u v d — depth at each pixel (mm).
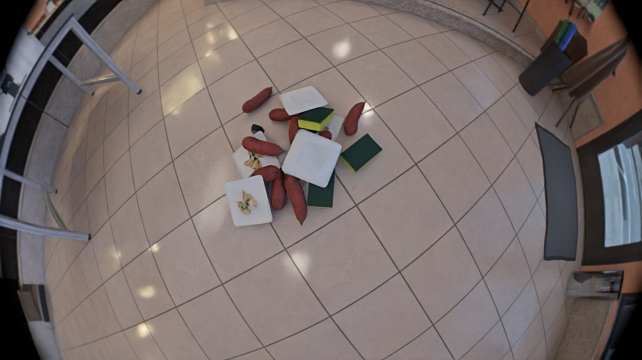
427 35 1020
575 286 476
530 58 886
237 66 942
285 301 657
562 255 622
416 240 709
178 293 649
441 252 693
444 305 633
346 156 759
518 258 659
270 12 1087
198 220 735
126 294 622
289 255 704
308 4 1105
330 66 923
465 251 688
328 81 897
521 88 938
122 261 669
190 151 815
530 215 711
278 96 878
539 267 630
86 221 715
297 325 631
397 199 751
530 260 648
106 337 510
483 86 915
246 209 701
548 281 597
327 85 890
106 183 781
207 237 717
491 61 990
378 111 851
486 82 926
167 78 957
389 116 845
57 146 842
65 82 738
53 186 783
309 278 681
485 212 727
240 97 883
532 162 788
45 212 699
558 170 768
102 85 1039
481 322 592
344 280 677
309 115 742
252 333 618
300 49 962
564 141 835
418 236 713
